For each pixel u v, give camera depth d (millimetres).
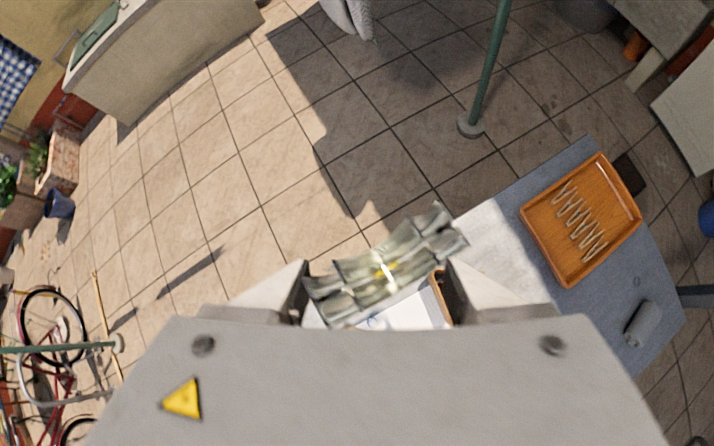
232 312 91
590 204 466
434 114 1432
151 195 1744
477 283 109
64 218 1918
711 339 788
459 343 64
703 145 821
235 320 88
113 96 1649
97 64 1347
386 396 53
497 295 100
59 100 1805
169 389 52
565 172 495
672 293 383
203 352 63
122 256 1710
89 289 1750
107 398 1526
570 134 1254
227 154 1653
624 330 404
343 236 1399
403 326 505
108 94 1604
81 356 1510
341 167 1475
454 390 53
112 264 1723
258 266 1460
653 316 351
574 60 1323
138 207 1756
